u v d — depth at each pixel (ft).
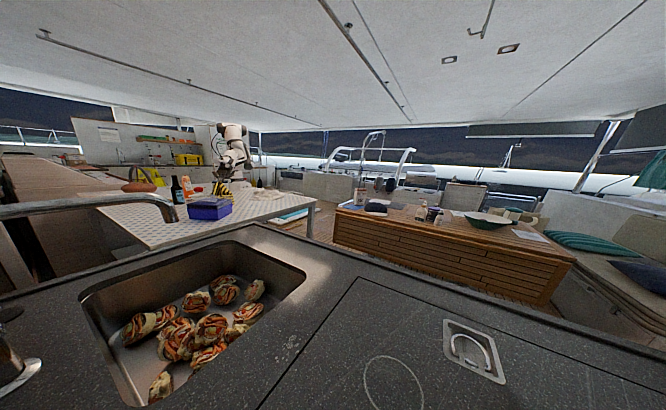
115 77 5.809
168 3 2.767
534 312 1.085
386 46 3.506
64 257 4.211
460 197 10.517
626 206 5.469
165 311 1.399
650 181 5.200
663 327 2.534
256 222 2.289
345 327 0.945
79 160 7.469
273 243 1.811
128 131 9.832
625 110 6.237
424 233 3.802
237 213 3.230
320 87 5.700
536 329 0.996
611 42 3.071
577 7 2.456
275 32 3.283
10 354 0.641
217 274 1.846
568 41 3.103
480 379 0.746
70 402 0.614
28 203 0.601
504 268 3.251
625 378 0.779
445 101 6.330
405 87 5.348
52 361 0.727
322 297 1.141
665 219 4.473
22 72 5.820
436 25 2.910
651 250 4.369
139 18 3.120
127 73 5.446
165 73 5.297
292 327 0.929
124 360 1.109
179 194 3.506
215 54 4.127
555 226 8.145
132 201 0.798
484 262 3.384
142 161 10.384
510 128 8.442
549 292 3.017
